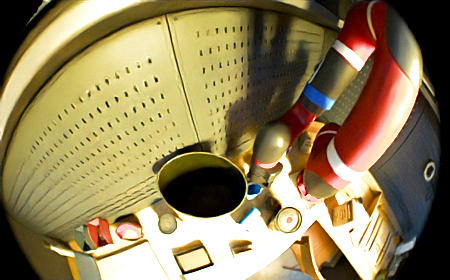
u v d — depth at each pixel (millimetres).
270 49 388
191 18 221
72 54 108
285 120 356
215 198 548
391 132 84
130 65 228
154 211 607
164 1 83
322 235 758
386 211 334
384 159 400
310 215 513
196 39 265
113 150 330
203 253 464
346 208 390
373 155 124
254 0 132
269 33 338
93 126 253
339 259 655
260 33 326
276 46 389
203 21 238
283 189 622
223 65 353
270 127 323
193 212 491
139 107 305
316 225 829
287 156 738
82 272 273
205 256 455
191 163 486
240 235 513
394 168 351
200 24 241
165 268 421
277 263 985
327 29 414
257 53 377
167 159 482
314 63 583
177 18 207
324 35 497
